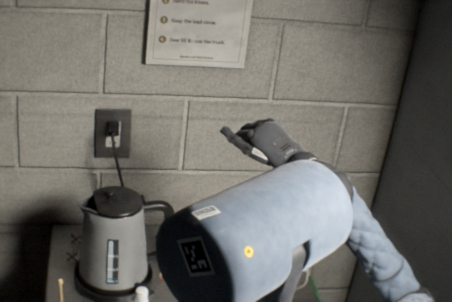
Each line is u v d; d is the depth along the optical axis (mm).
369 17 1482
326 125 1604
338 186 689
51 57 1398
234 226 586
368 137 1643
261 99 1539
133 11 1382
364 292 1773
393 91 1590
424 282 1442
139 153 1553
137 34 1409
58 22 1363
